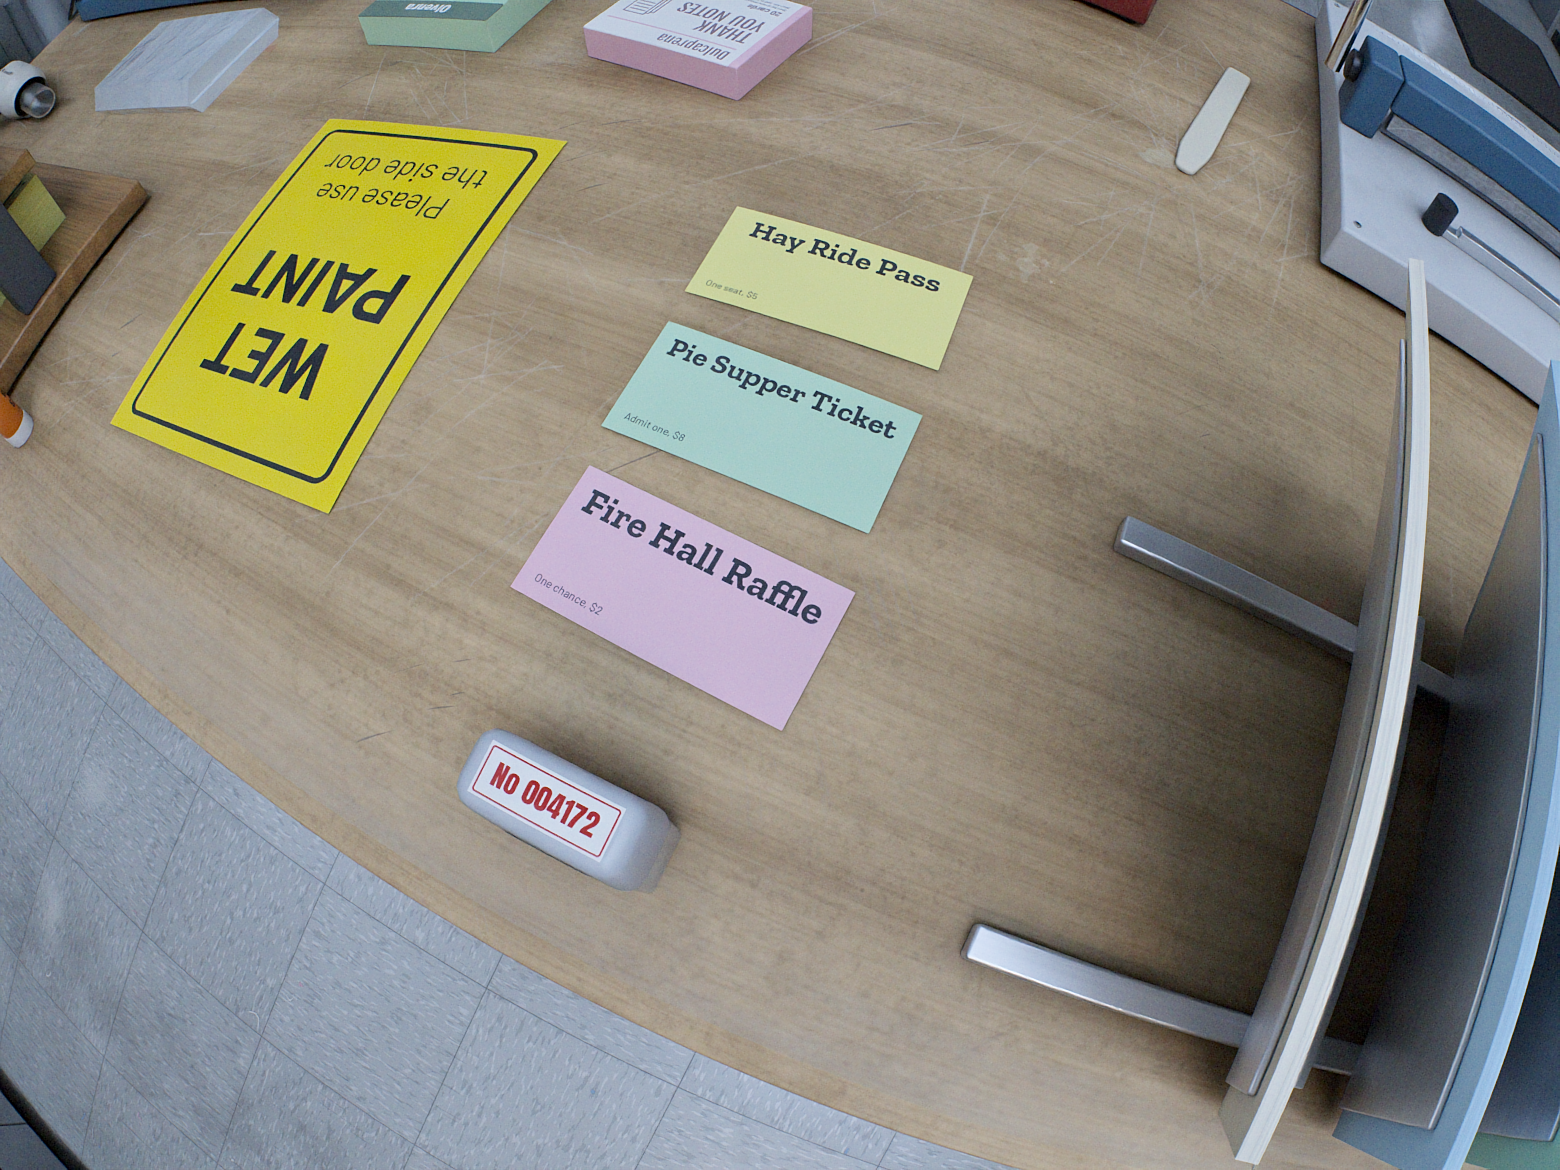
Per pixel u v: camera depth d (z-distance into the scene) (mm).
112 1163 943
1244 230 500
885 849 366
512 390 445
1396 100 446
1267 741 381
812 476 427
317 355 455
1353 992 334
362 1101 1063
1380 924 346
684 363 449
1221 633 401
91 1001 1066
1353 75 460
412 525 417
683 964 347
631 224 486
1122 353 458
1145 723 385
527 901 355
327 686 387
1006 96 538
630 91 534
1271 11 626
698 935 352
